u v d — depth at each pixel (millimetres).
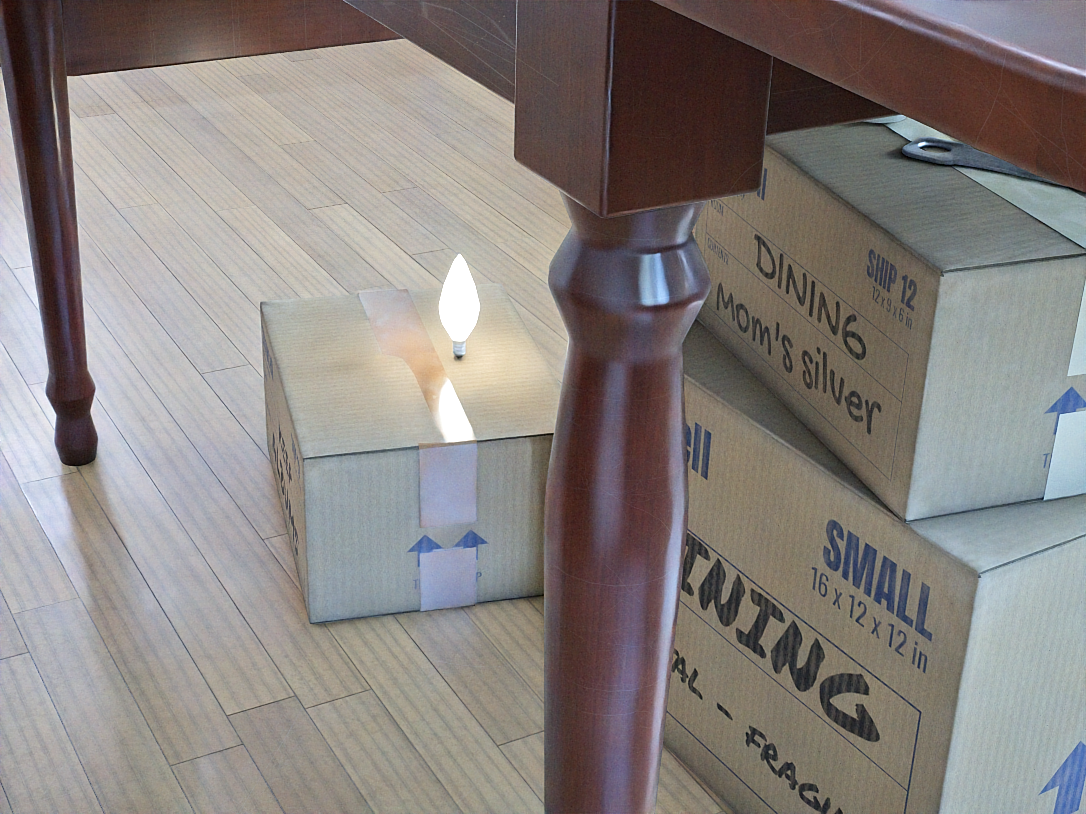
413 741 1311
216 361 1877
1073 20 320
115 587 1484
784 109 613
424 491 1407
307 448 1380
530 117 623
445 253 2167
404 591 1448
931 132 1137
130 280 2064
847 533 1057
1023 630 1007
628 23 563
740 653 1190
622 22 562
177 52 1638
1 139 2497
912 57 324
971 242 967
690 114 591
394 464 1389
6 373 1838
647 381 648
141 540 1552
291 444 1447
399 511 1411
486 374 1506
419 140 2550
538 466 1425
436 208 2305
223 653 1404
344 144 2524
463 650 1416
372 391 1470
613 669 702
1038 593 1000
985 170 1073
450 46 675
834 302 1049
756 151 612
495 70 645
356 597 1439
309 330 1576
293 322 1590
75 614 1447
